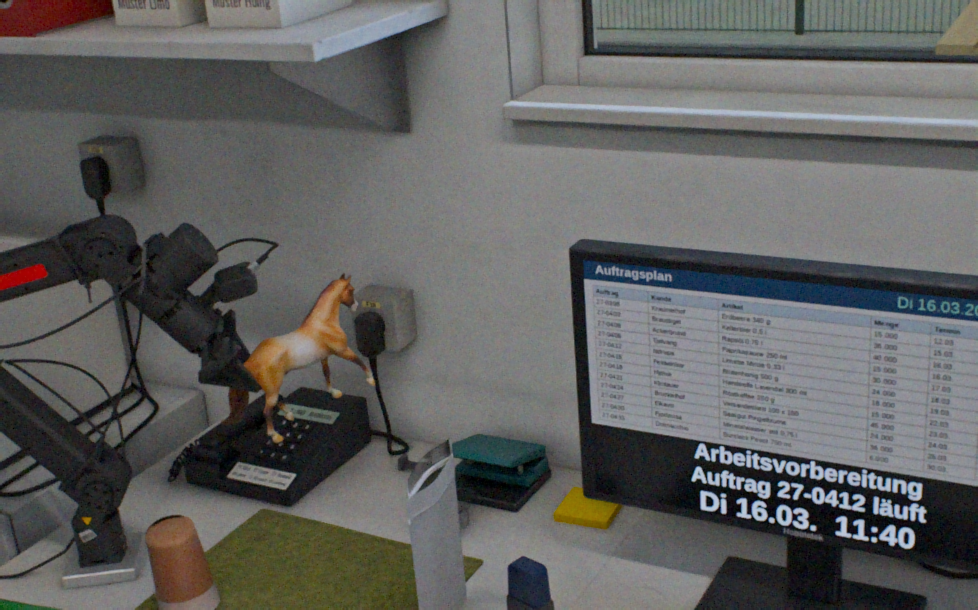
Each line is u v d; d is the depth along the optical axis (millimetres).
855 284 1311
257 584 1654
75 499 1663
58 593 1679
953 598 1518
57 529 1832
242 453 1916
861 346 1332
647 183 1654
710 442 1460
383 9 1637
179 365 2191
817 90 1599
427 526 1423
